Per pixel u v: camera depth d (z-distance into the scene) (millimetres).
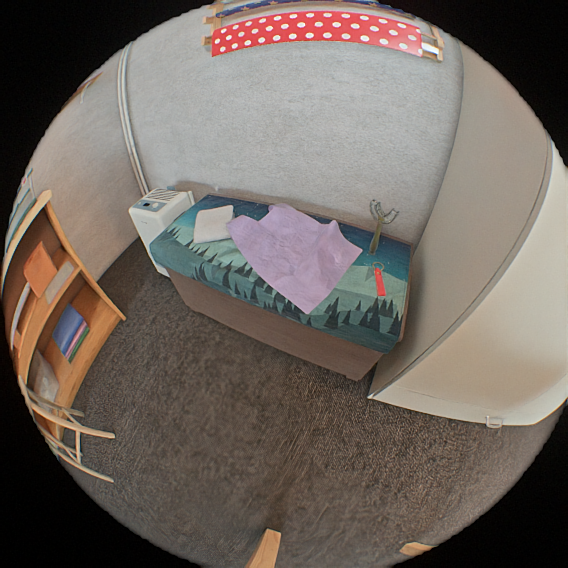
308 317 587
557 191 84
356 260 670
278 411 806
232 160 937
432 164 606
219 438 719
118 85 583
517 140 143
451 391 497
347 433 743
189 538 343
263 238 707
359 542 385
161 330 1015
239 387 864
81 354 787
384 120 571
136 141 1010
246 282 616
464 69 243
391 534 386
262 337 904
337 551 358
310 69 509
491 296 249
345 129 656
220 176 1036
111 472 476
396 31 218
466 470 524
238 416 786
